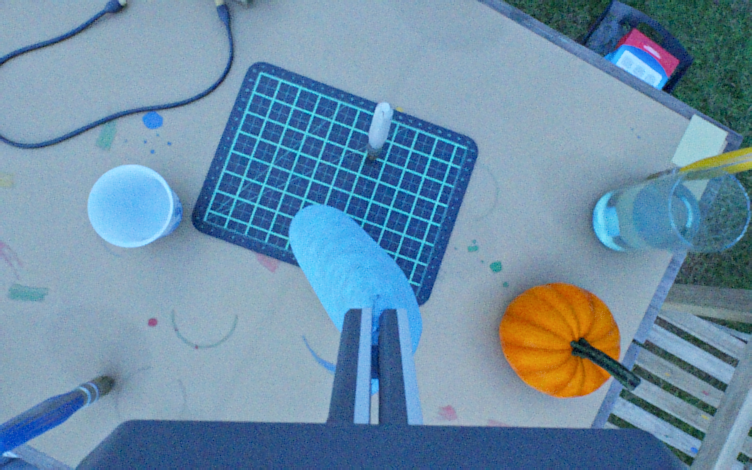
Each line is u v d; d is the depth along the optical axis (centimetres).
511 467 6.2
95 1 48.3
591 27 127.0
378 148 43.2
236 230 47.6
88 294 46.6
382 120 34.0
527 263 49.4
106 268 46.8
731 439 53.0
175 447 6.5
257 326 47.4
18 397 45.6
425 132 49.4
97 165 47.4
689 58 127.8
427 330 48.4
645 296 50.0
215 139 48.2
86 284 46.6
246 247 47.5
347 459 6.3
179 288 47.1
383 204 48.6
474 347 48.6
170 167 47.8
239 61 48.9
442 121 49.8
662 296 50.3
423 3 50.5
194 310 47.1
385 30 50.0
